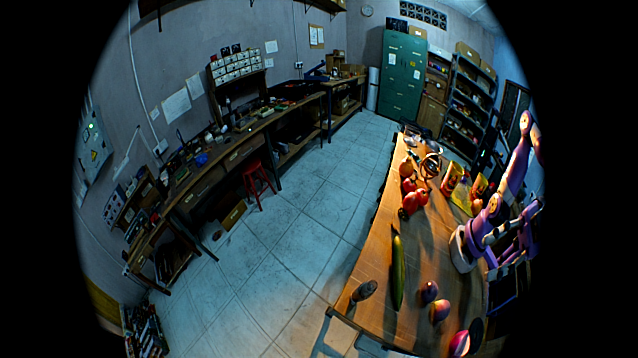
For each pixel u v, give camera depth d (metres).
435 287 0.198
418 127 1.642
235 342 0.701
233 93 1.333
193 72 0.824
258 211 1.532
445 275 0.239
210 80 0.926
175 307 0.757
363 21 2.067
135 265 0.439
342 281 1.017
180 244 1.115
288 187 1.724
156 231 0.672
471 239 0.190
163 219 0.731
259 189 1.748
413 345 0.161
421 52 1.479
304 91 1.421
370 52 2.540
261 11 0.995
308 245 1.248
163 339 0.432
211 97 1.065
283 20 1.294
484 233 0.146
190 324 0.700
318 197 1.588
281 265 1.145
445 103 1.896
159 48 0.367
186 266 1.071
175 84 0.715
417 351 0.146
